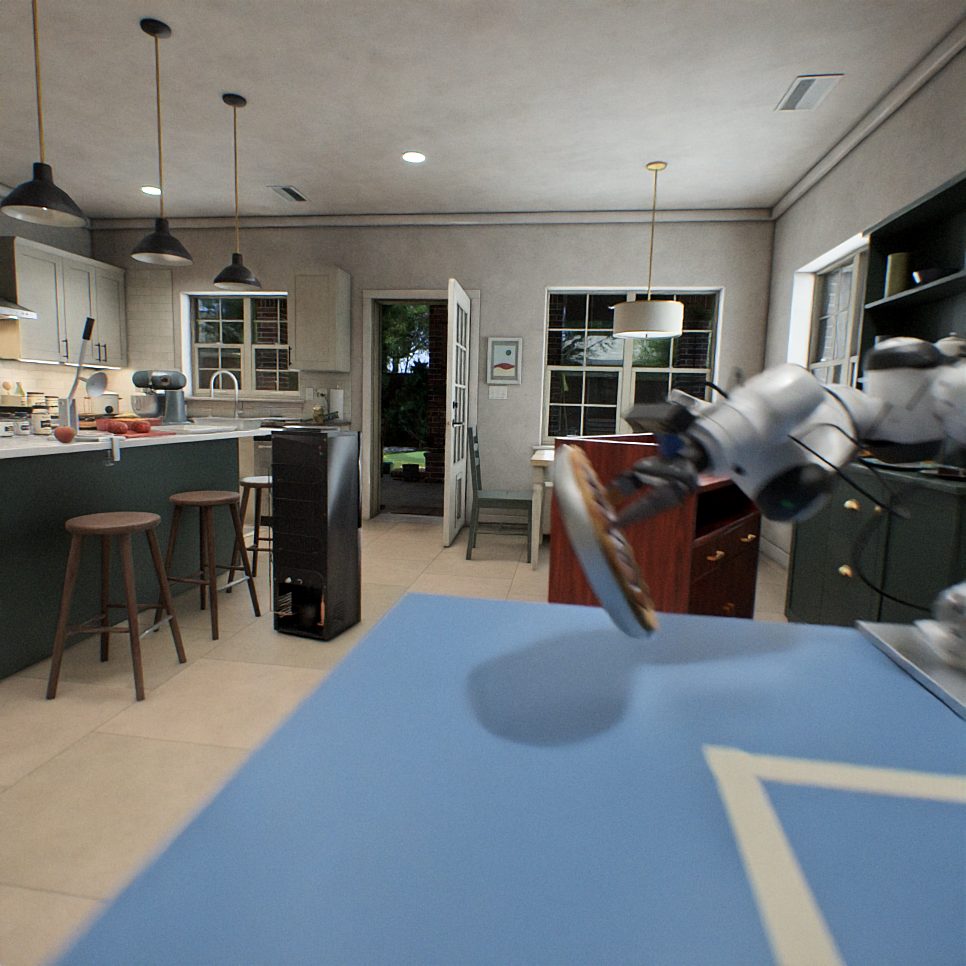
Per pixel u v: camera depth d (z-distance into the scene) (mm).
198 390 6011
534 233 5237
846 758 584
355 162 4212
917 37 2647
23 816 1598
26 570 2438
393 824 475
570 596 2128
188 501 2774
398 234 5406
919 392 987
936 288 2402
